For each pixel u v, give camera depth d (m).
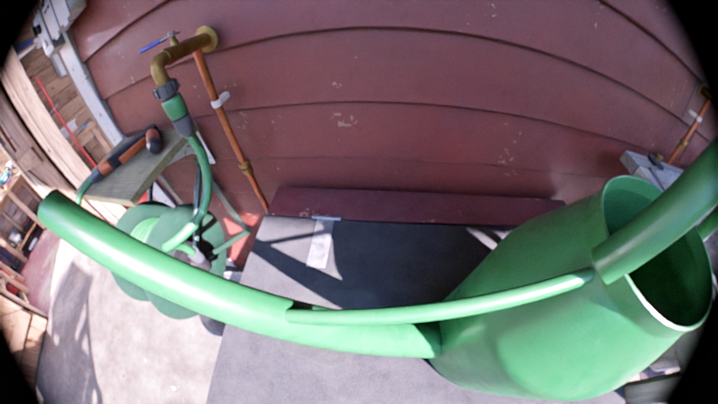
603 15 0.142
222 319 0.104
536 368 0.091
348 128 0.406
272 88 0.350
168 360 0.737
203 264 0.442
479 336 0.135
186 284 0.093
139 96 0.356
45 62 0.552
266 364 0.273
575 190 0.431
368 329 0.163
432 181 0.484
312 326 0.133
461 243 0.395
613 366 0.055
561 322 0.085
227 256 1.025
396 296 0.341
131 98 0.359
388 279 0.362
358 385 0.253
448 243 0.398
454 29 0.243
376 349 0.166
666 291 0.081
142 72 0.306
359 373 0.265
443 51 0.277
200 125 0.424
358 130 0.407
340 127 0.406
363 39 0.282
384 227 0.433
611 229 0.169
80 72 0.260
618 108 0.241
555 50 0.218
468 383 0.182
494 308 0.093
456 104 0.334
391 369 0.265
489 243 0.388
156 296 0.357
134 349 0.735
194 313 0.471
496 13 0.210
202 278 0.101
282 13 0.250
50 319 0.667
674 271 0.074
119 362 0.658
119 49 0.259
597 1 0.132
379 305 0.333
